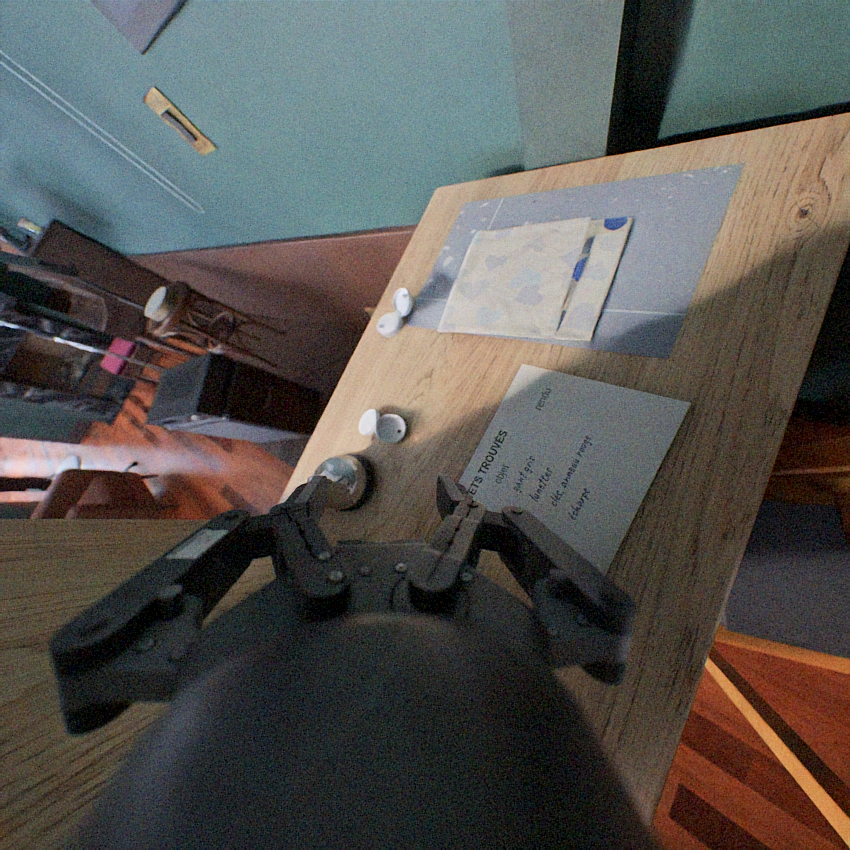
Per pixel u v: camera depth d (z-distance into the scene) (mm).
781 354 223
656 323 268
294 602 70
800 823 687
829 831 667
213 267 1511
